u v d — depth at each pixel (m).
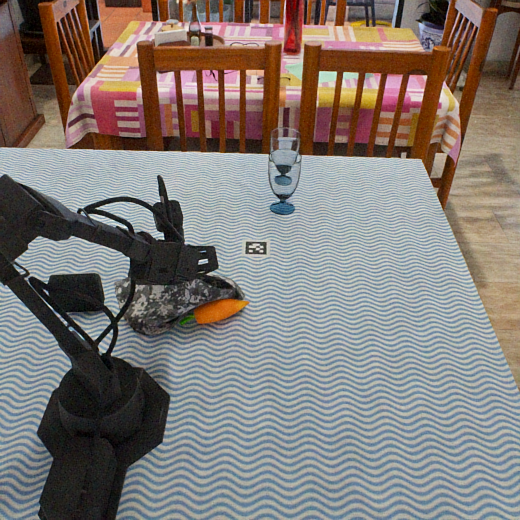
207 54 1.818
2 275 0.617
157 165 1.572
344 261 1.236
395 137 2.033
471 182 3.147
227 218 1.365
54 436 0.861
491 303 2.343
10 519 0.763
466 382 0.969
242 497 0.797
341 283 1.176
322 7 3.000
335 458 0.849
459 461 0.847
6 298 1.124
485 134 3.650
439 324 1.083
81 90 2.154
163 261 0.791
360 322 1.085
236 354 1.015
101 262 1.221
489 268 2.531
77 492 0.741
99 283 1.068
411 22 4.371
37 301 0.669
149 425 0.880
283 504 0.789
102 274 1.189
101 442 0.803
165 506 0.784
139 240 0.743
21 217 0.574
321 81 2.254
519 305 2.335
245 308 1.112
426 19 3.994
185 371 0.981
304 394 0.945
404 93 1.901
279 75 1.868
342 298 1.139
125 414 0.831
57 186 1.475
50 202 0.636
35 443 0.861
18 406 0.915
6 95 3.194
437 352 1.025
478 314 1.106
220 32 2.781
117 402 0.827
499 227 2.794
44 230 0.593
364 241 1.297
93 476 0.761
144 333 1.045
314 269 1.212
